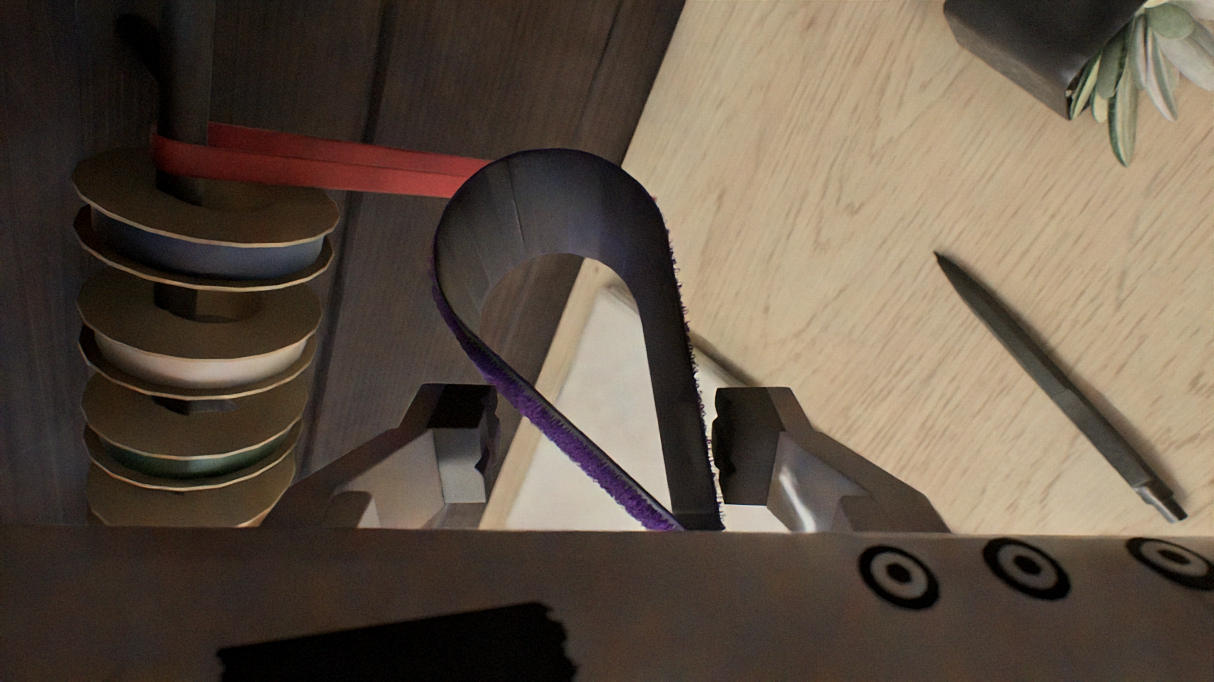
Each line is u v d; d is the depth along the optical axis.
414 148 0.287
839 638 0.056
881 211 0.292
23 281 0.210
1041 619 0.058
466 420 0.103
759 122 0.330
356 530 0.069
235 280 0.169
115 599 0.059
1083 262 0.242
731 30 0.336
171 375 0.177
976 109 0.261
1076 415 0.240
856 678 0.053
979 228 0.265
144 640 0.055
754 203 0.337
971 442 0.276
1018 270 0.257
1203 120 0.215
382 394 0.370
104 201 0.153
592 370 0.419
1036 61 0.204
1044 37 0.199
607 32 0.330
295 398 0.229
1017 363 0.260
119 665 0.053
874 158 0.292
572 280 0.442
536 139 0.338
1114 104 0.204
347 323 0.320
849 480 0.088
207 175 0.168
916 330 0.287
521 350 0.448
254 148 0.193
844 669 0.053
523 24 0.290
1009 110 0.253
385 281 0.321
